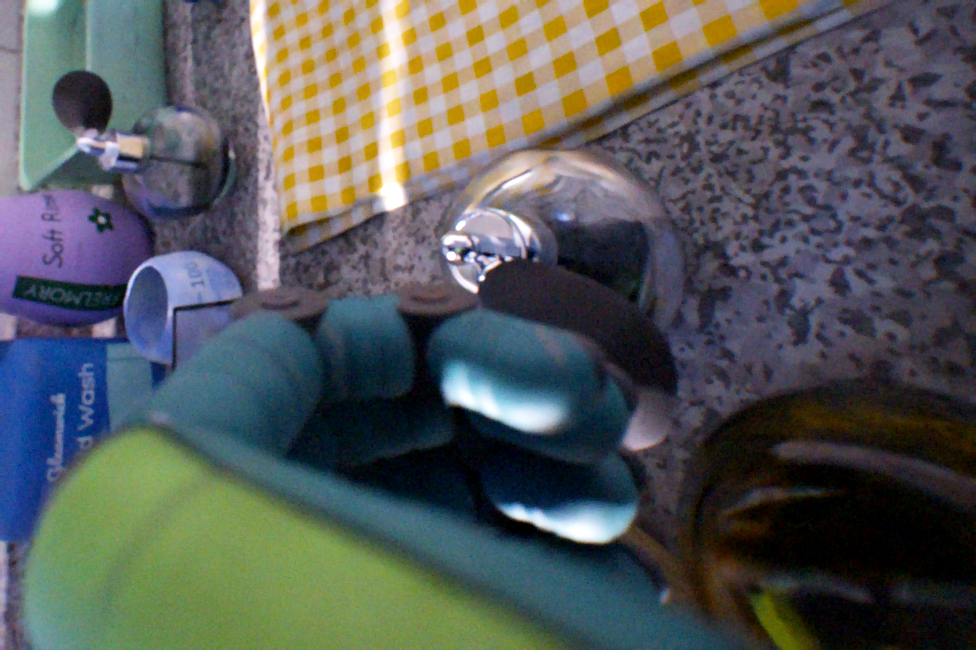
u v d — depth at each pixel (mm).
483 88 298
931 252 183
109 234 477
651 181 242
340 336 81
